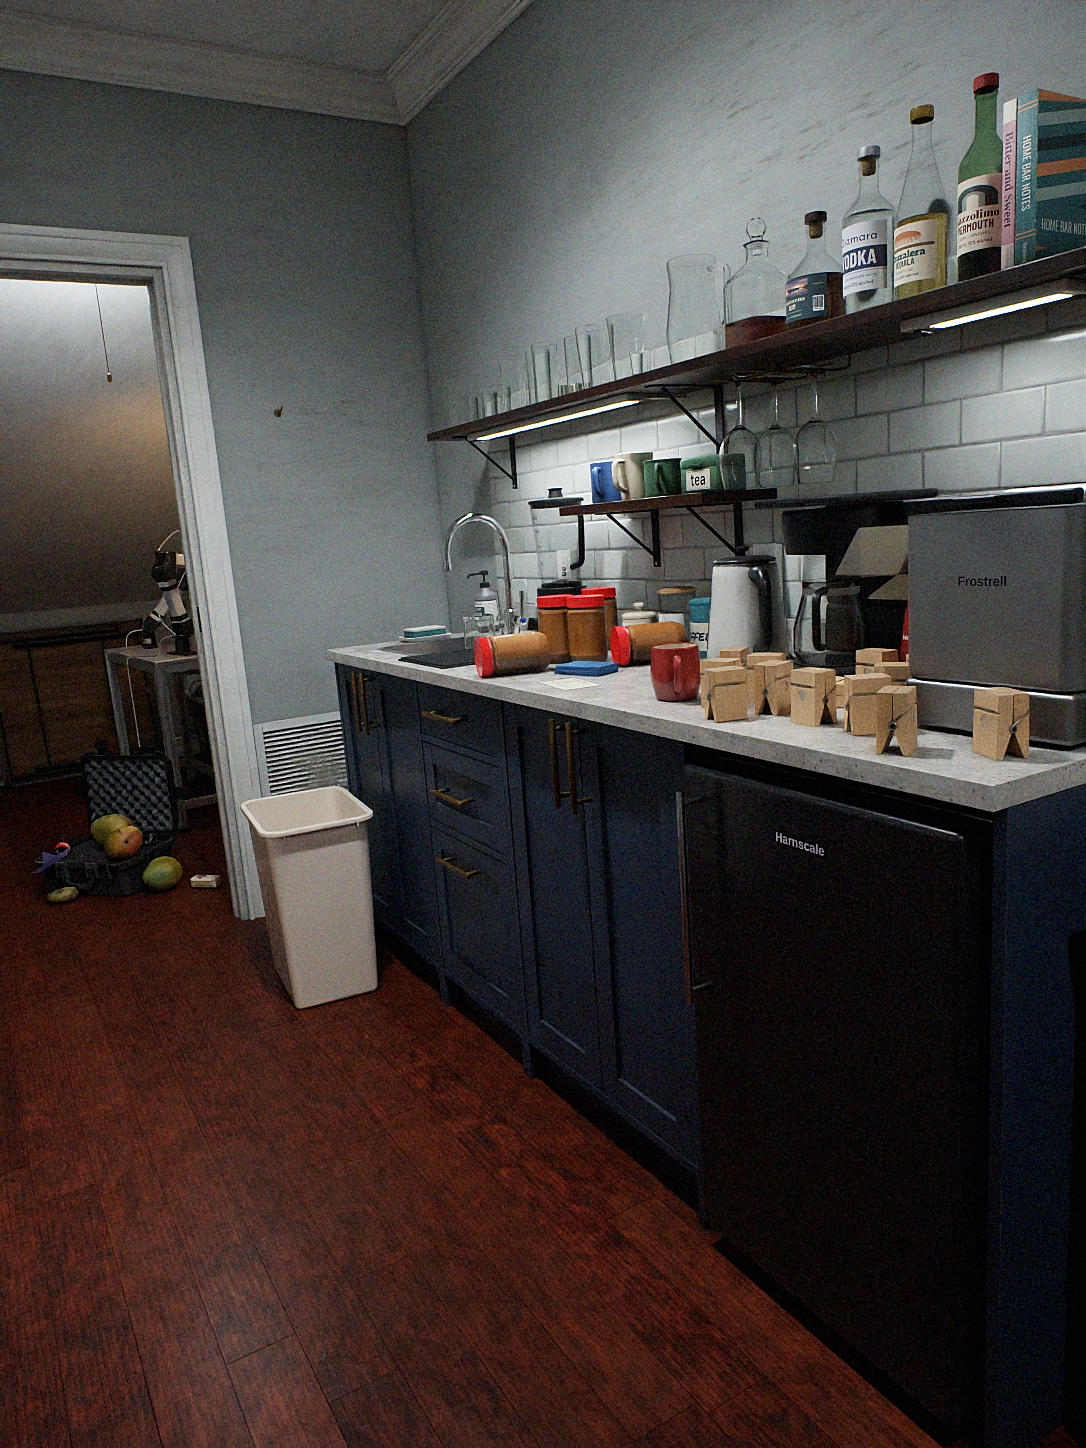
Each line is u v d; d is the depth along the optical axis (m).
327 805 2.963
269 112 3.053
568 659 2.274
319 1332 1.569
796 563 2.071
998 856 1.110
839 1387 1.403
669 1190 1.841
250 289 3.092
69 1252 1.793
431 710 2.406
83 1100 2.296
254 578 3.212
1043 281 1.346
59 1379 1.516
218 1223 1.841
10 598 5.481
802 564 2.057
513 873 2.160
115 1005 2.773
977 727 1.204
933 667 1.321
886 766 1.194
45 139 2.770
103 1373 1.521
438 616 3.554
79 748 5.779
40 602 5.610
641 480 2.292
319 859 2.603
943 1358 1.267
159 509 5.220
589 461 2.657
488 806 2.237
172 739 4.365
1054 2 1.464
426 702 2.424
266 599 3.240
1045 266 1.305
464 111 2.934
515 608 2.908
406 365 3.375
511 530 3.072
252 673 3.248
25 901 3.689
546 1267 1.672
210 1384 1.486
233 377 3.100
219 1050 2.480
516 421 2.599
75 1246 1.808
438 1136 2.058
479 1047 2.402
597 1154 1.961
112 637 5.872
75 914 3.514
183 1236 1.813
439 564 3.530
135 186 2.896
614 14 2.299
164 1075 2.380
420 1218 1.815
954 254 1.657
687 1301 1.577
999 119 1.563
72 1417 1.447
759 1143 1.524
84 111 2.808
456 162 3.020
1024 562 1.188
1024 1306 1.238
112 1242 1.811
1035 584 1.181
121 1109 2.247
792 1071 1.431
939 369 1.713
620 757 1.747
